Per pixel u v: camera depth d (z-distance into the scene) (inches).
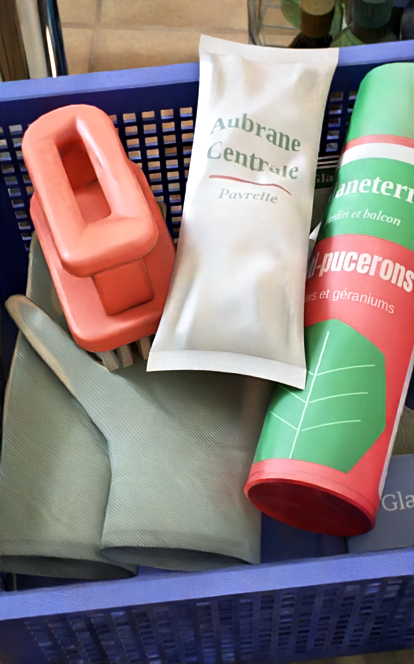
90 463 32.37
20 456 32.52
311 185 32.93
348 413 30.21
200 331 30.77
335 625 34.08
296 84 33.84
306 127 33.44
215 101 33.66
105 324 31.94
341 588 31.45
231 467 31.90
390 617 33.96
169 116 36.01
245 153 32.77
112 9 69.31
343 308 31.18
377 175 32.52
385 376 30.81
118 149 32.81
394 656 36.74
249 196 32.07
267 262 31.20
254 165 32.82
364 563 29.57
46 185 32.47
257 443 32.54
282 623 33.56
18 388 33.55
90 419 33.04
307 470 29.69
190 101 35.57
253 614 32.52
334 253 31.98
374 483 30.21
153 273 32.62
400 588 31.93
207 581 29.49
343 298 31.30
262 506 31.47
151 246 31.08
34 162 33.08
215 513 31.14
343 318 31.08
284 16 68.86
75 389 32.86
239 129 32.82
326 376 30.54
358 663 36.68
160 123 36.11
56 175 32.61
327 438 29.95
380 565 29.54
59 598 29.41
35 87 35.05
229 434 32.39
